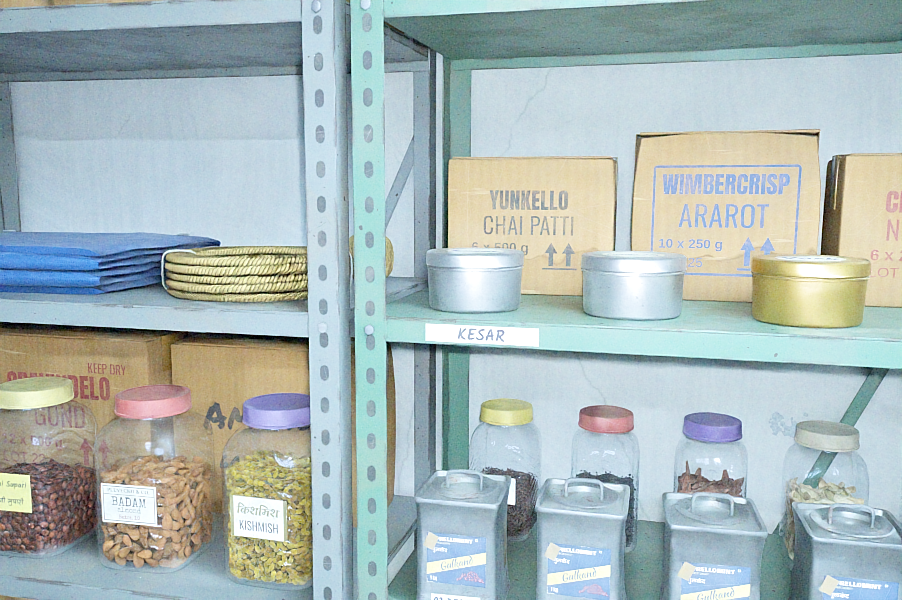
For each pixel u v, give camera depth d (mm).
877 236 1039
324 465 1004
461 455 1408
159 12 982
